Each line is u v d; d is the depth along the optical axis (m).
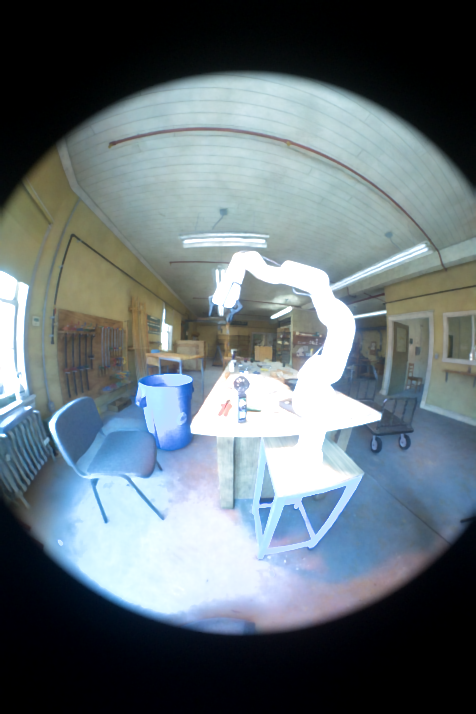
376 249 1.771
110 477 0.429
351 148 0.418
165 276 3.668
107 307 1.818
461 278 0.887
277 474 0.398
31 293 0.529
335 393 0.977
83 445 0.499
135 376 2.848
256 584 0.216
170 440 1.288
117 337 2.056
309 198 1.198
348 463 0.397
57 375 0.941
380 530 0.341
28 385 0.547
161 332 4.288
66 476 0.502
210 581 0.221
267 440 0.605
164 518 0.557
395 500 0.500
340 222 1.471
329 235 1.824
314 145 0.512
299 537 0.477
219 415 0.642
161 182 0.934
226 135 0.500
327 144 0.464
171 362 2.424
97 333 1.518
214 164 0.818
